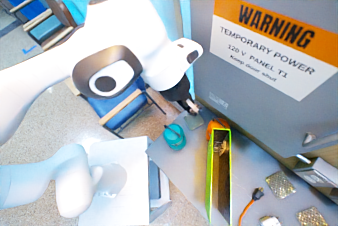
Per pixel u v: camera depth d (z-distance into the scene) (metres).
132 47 0.238
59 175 0.541
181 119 0.938
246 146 0.819
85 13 1.804
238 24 0.261
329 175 0.506
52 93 2.300
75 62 0.227
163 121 1.837
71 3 1.943
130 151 0.937
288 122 0.344
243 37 0.272
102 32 0.216
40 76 0.307
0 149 2.031
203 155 0.833
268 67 0.279
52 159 0.530
